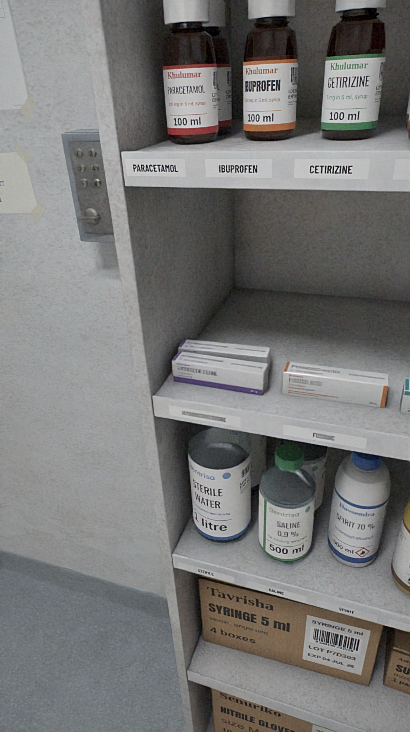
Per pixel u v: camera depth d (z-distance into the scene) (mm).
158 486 636
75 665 1398
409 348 633
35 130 826
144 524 1294
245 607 824
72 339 1041
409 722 792
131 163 421
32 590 1611
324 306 757
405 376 576
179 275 594
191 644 881
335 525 659
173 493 679
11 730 1266
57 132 815
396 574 642
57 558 1533
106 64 391
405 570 620
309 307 756
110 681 1357
